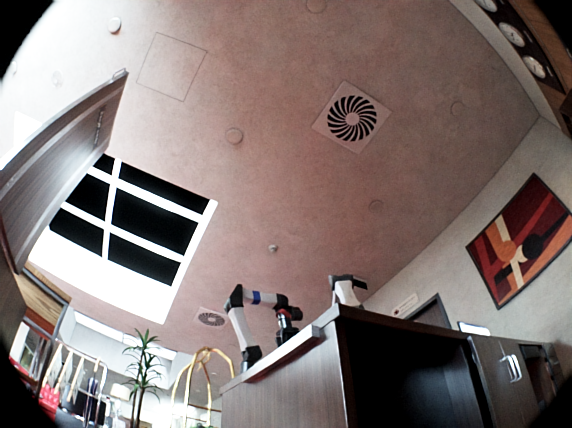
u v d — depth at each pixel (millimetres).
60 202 914
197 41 1919
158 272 4835
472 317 2422
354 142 2553
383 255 3520
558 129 2004
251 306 4093
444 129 2476
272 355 771
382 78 2185
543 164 2160
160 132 2397
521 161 2463
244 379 864
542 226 2008
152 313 4493
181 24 1805
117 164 3382
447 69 2094
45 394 2421
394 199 2984
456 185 2892
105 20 1632
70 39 1646
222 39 1933
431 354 872
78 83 1953
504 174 2663
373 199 2974
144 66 1988
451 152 2634
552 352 1311
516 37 1268
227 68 2094
